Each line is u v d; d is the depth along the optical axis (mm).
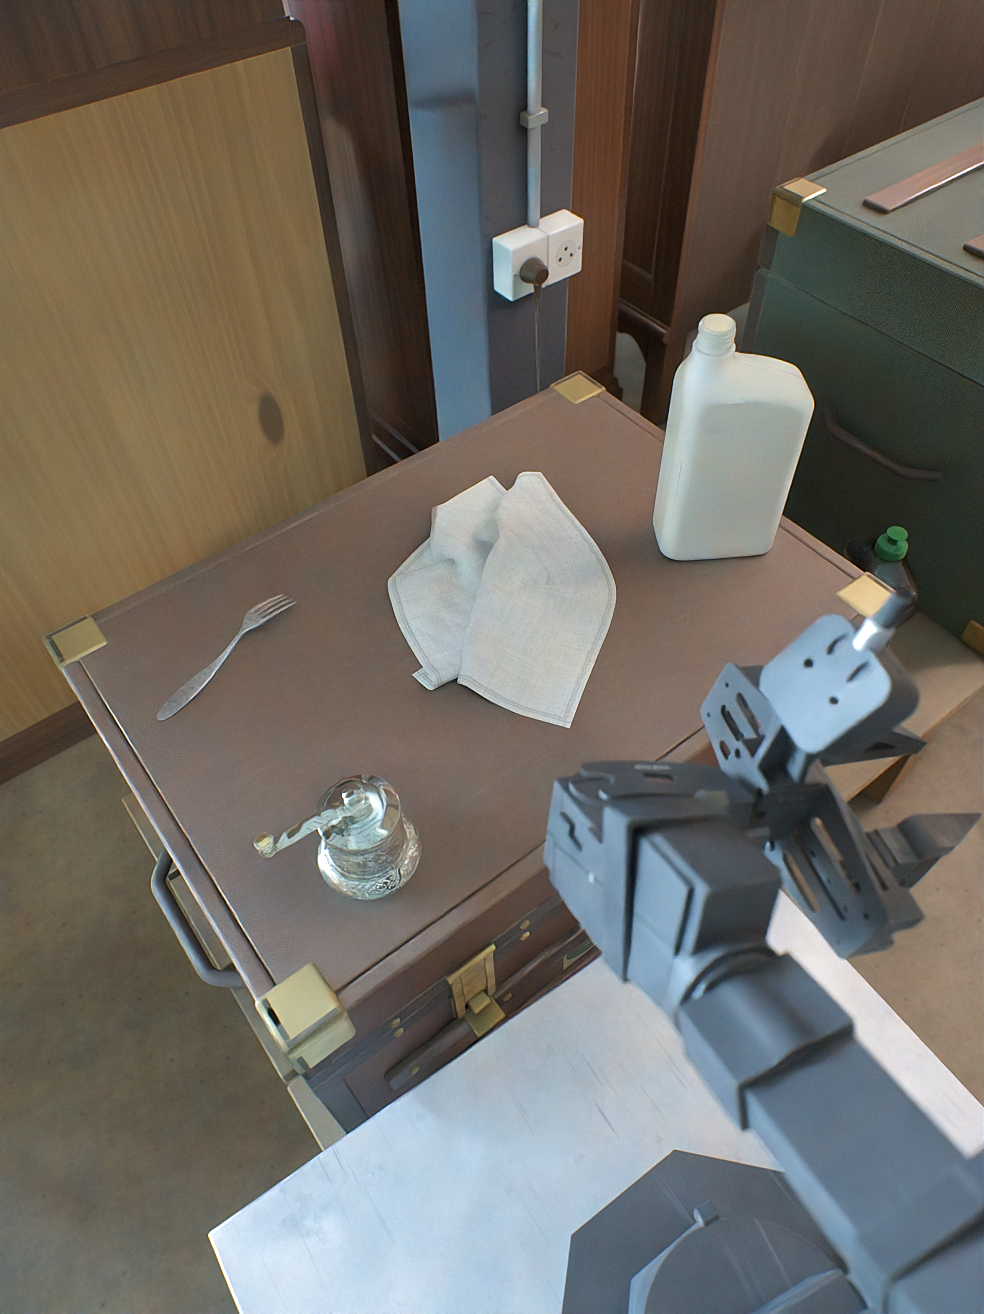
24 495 1135
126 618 801
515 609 763
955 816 445
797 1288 464
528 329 1280
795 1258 491
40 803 1406
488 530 831
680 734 711
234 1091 1142
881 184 1080
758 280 1166
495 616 764
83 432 1130
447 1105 618
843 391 1147
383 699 739
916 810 1358
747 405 687
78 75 892
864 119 1703
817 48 1509
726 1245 496
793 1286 484
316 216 1140
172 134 978
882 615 346
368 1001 598
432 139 1110
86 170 949
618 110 1373
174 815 679
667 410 1913
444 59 1016
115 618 802
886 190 1054
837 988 659
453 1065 634
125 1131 1118
